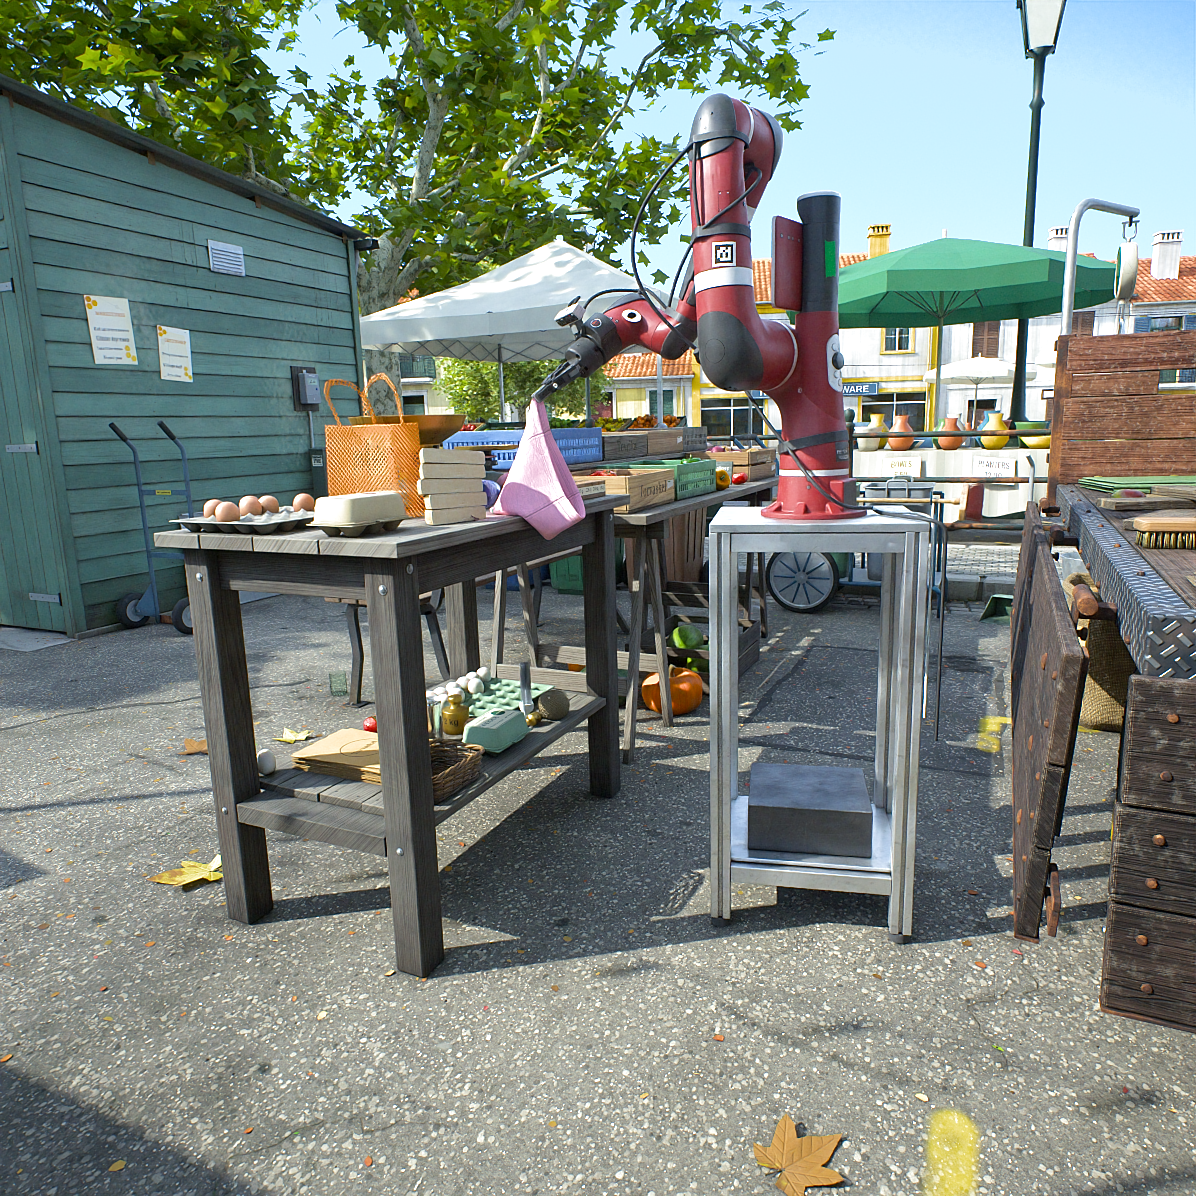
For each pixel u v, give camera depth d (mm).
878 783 1931
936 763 2557
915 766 1607
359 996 1574
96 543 4568
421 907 1592
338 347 6132
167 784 2568
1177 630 884
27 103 4179
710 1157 1206
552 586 5360
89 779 2623
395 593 1476
